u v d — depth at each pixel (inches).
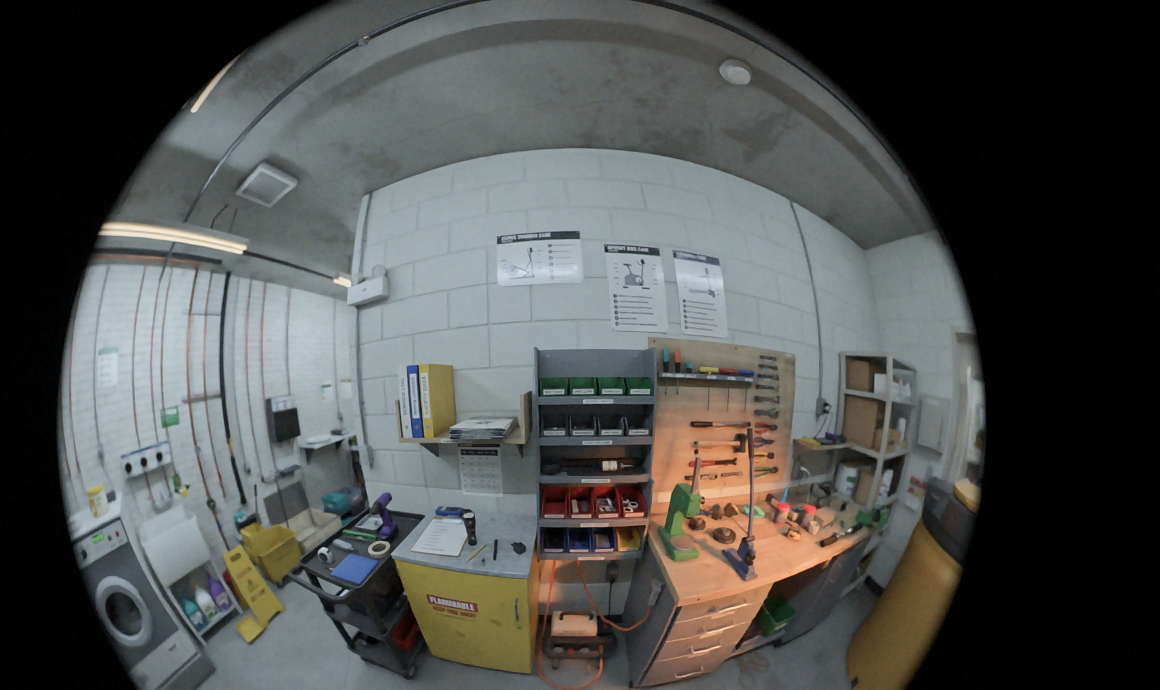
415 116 22.48
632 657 38.58
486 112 24.61
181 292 26.97
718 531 35.94
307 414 100.07
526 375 46.71
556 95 20.41
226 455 55.82
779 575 22.48
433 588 37.63
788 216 28.07
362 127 20.90
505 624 37.17
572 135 31.07
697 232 35.77
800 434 39.22
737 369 39.54
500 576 34.72
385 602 41.47
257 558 49.33
